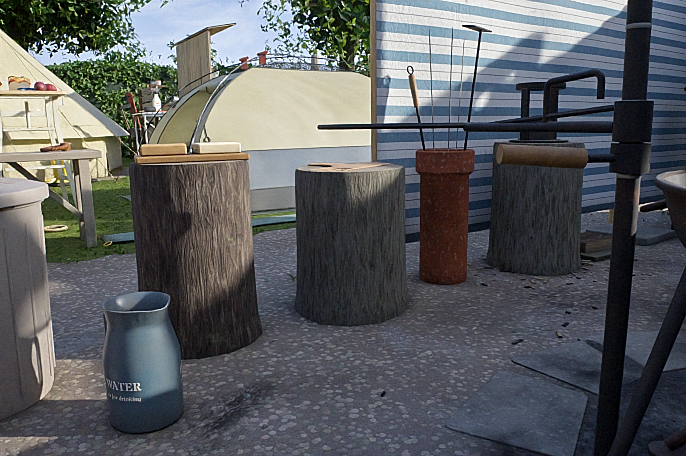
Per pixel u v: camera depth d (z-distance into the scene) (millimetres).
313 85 3812
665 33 2714
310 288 1483
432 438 912
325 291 1444
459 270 1799
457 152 1701
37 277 1034
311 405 1028
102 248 2425
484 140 2114
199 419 982
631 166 574
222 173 1221
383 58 1802
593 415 967
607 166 2616
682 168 3038
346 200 1389
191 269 1216
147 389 919
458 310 1545
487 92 2079
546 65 2252
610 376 629
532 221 1875
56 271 2034
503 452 859
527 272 1899
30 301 1012
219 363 1218
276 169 3453
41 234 1059
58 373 1171
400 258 1527
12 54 5878
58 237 2692
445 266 1784
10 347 976
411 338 1347
